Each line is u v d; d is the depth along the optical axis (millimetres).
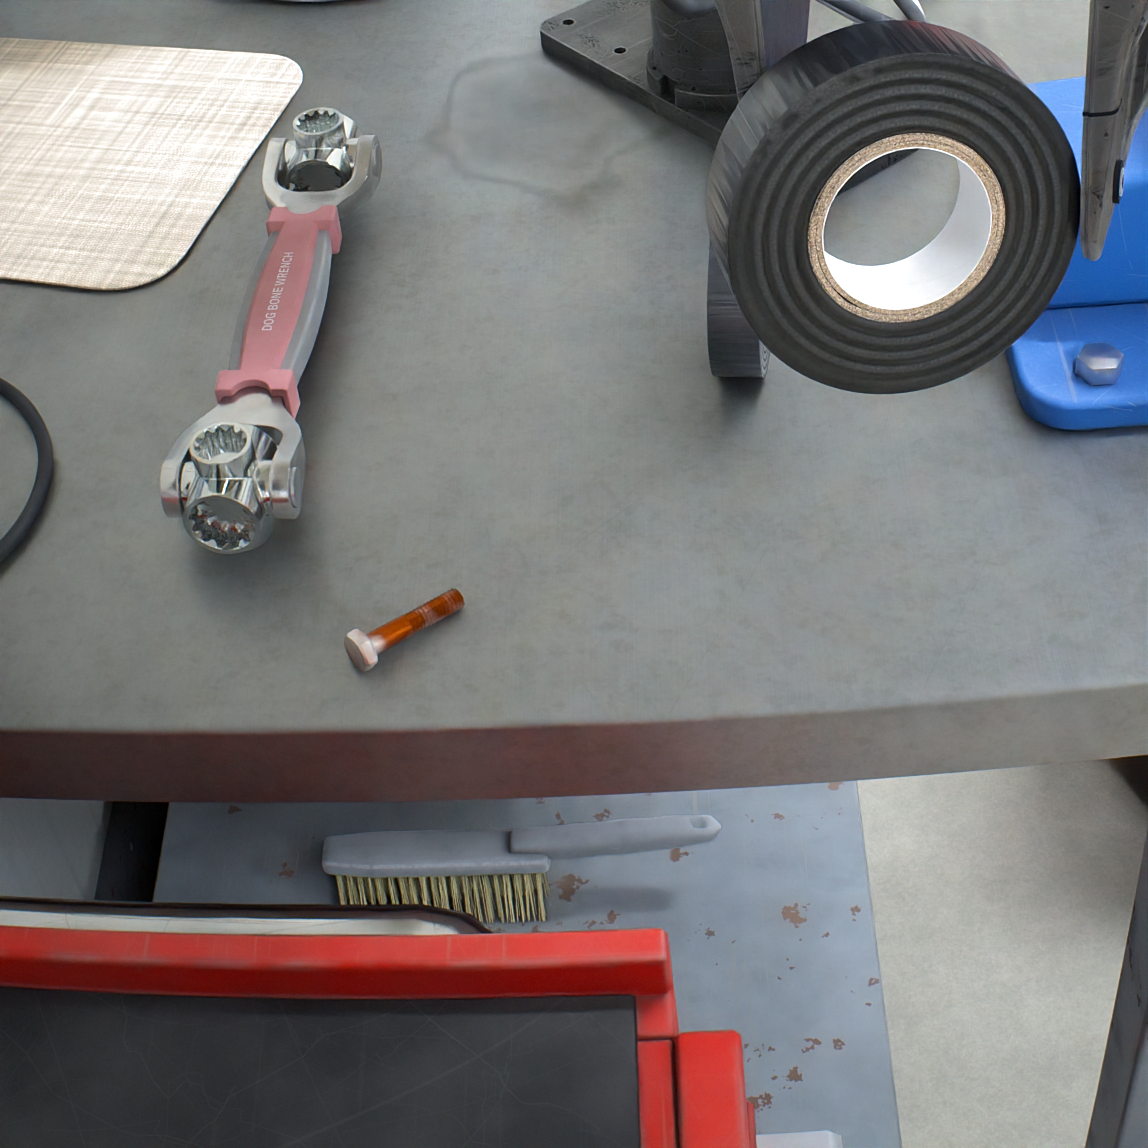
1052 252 373
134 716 608
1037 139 363
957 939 1543
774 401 745
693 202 858
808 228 359
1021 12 996
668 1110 480
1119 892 1578
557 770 622
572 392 750
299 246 783
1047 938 1540
